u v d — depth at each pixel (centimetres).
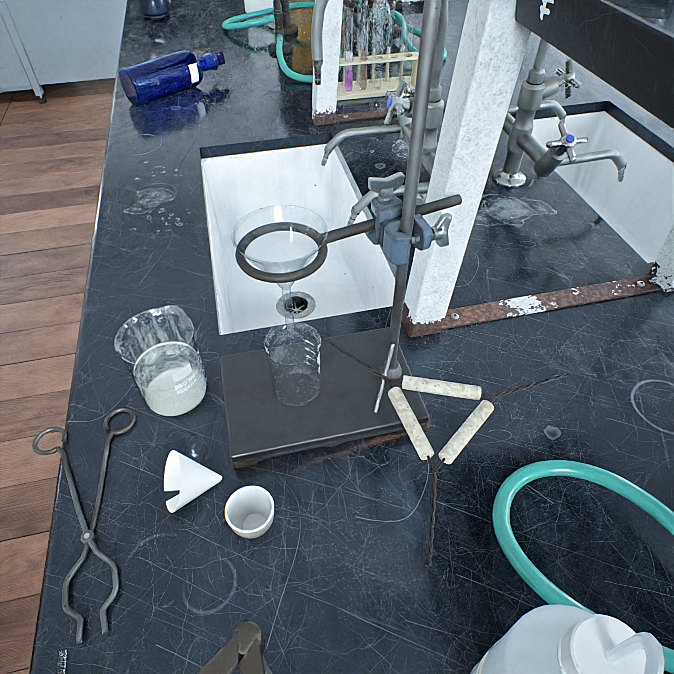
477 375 58.3
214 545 45.6
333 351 57.7
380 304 81.6
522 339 62.0
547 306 65.2
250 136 97.2
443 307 59.4
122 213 80.4
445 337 62.3
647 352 60.4
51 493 135.4
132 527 46.8
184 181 86.6
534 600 42.4
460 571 44.0
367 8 130.1
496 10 37.2
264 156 98.3
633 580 43.4
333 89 95.4
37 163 251.0
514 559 42.8
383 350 57.8
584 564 44.3
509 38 38.9
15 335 173.8
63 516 47.5
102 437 53.2
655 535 46.0
